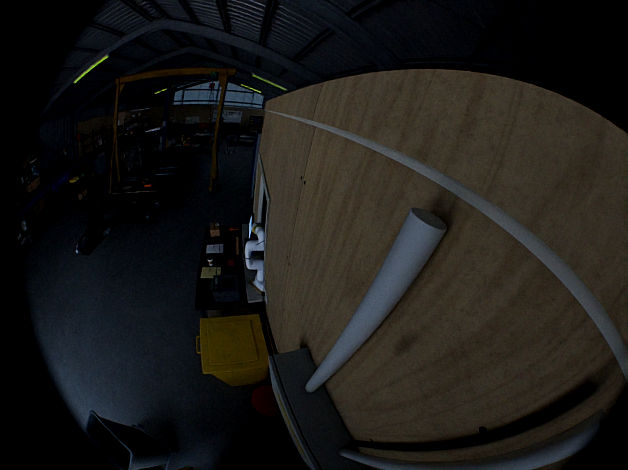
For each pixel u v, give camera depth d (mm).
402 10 853
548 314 68
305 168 486
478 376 107
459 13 572
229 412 1067
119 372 600
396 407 189
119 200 2209
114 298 1219
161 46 2028
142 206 2339
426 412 145
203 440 647
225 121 11331
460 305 140
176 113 8845
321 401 376
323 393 399
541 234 71
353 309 294
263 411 1039
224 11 1275
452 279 150
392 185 218
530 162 74
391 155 216
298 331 600
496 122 90
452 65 1277
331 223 357
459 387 121
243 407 1183
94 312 807
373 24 1239
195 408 914
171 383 985
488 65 878
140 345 1071
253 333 1265
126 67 1670
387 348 220
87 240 963
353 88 246
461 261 143
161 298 1742
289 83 5598
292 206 595
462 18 605
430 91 135
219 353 999
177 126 9261
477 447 68
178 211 3361
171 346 1336
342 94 275
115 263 1596
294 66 3333
